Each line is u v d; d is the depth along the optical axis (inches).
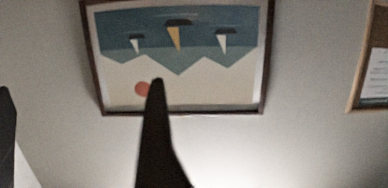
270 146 44.48
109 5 31.05
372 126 42.16
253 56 34.71
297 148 44.81
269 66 36.24
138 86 37.52
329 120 41.34
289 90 38.30
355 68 35.80
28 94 39.41
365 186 52.62
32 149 46.80
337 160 46.88
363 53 33.71
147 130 2.15
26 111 41.44
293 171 48.21
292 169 47.88
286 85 37.84
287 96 38.88
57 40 34.24
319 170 48.32
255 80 36.71
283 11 31.81
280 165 47.18
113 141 44.43
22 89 38.87
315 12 31.56
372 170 49.35
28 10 31.41
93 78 36.56
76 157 47.17
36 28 33.04
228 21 32.17
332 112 40.42
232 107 39.26
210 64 35.51
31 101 40.20
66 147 45.82
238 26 32.50
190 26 32.65
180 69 35.99
